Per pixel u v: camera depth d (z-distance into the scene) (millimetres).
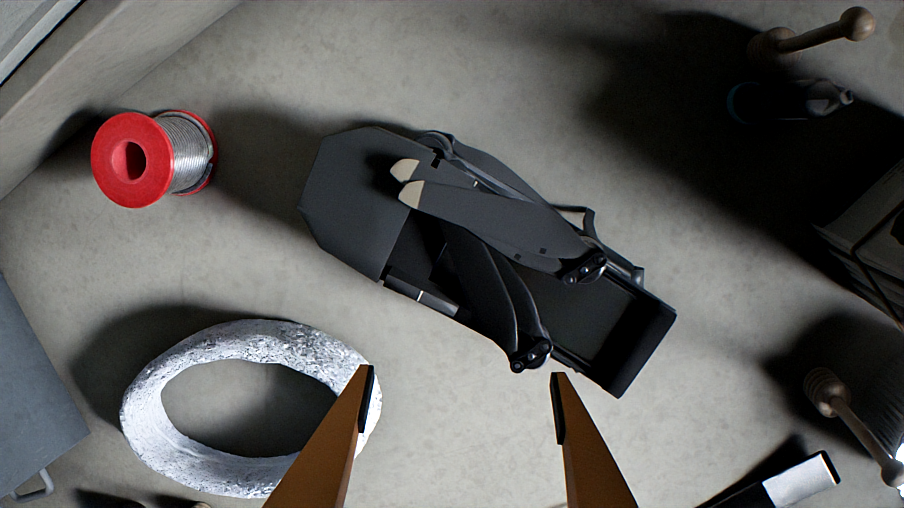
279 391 438
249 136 363
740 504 271
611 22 219
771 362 238
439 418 377
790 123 187
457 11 261
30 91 319
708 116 212
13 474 495
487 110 279
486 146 288
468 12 258
